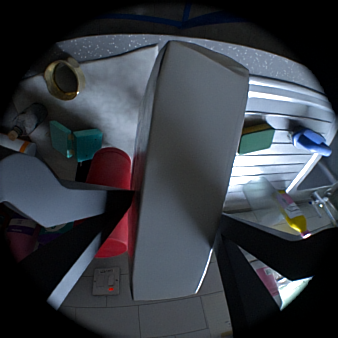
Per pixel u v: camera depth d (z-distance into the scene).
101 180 0.234
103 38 0.216
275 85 0.305
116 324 0.386
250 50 0.255
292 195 0.674
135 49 0.236
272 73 0.289
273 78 0.296
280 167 0.520
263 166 0.498
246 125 0.379
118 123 0.325
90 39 0.213
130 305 0.430
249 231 0.054
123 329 0.378
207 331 0.385
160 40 0.232
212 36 0.896
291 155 0.480
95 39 0.214
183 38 0.234
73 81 0.252
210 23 0.464
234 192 0.581
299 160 0.510
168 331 0.384
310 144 0.358
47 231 0.412
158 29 0.838
